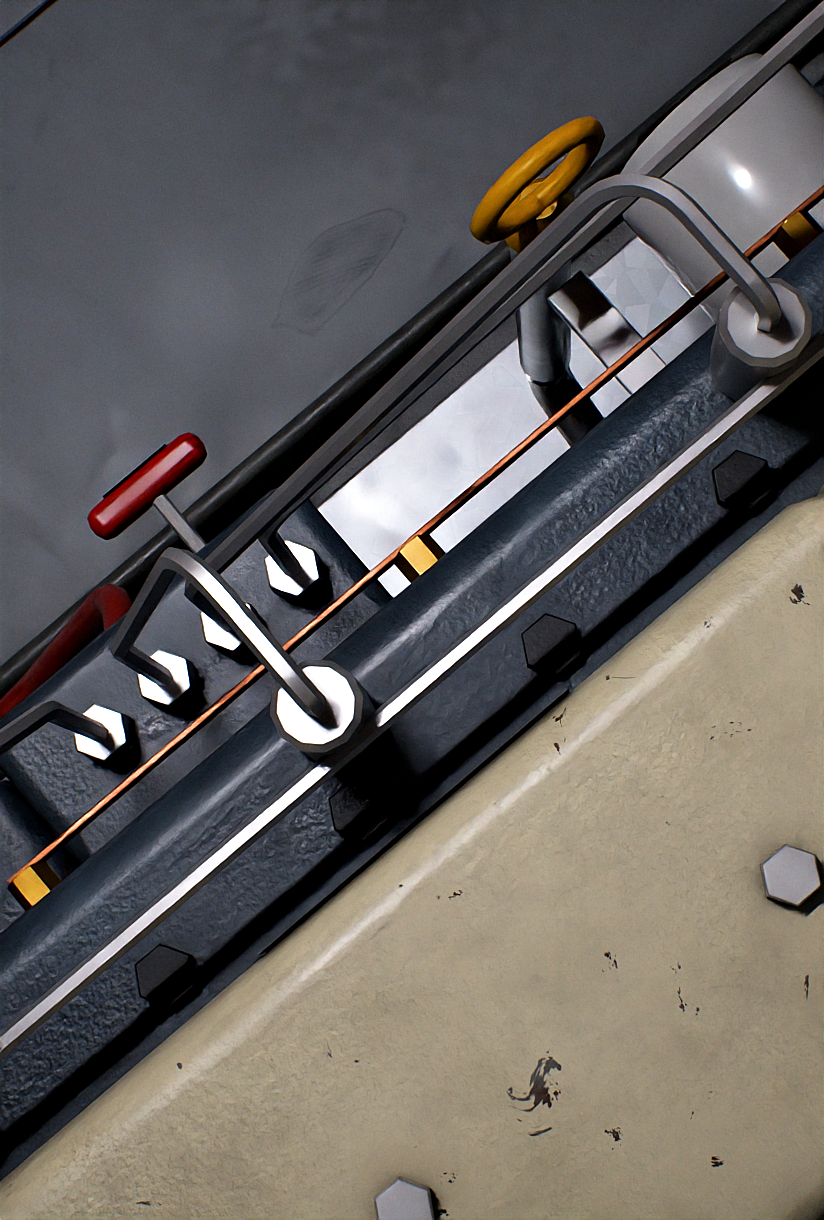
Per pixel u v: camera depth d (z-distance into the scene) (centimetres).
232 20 156.5
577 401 79.0
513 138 154.6
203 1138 62.8
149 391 153.9
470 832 63.5
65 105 156.4
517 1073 62.6
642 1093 62.4
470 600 71.8
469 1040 62.8
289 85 155.8
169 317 154.4
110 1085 70.6
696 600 64.3
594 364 123.4
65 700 89.7
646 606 71.5
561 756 63.6
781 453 71.8
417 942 63.1
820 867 62.8
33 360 154.5
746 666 63.5
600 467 72.1
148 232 155.1
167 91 156.1
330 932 63.6
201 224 155.0
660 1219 62.0
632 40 155.0
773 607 63.7
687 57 154.7
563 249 73.9
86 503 153.3
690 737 63.4
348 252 154.3
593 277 123.9
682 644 63.9
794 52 70.5
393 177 154.7
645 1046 62.5
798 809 63.0
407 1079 62.7
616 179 66.3
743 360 67.2
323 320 153.9
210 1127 62.8
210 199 155.2
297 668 64.8
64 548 153.0
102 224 155.3
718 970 62.7
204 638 89.7
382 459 123.4
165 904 67.3
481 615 71.7
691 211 65.5
